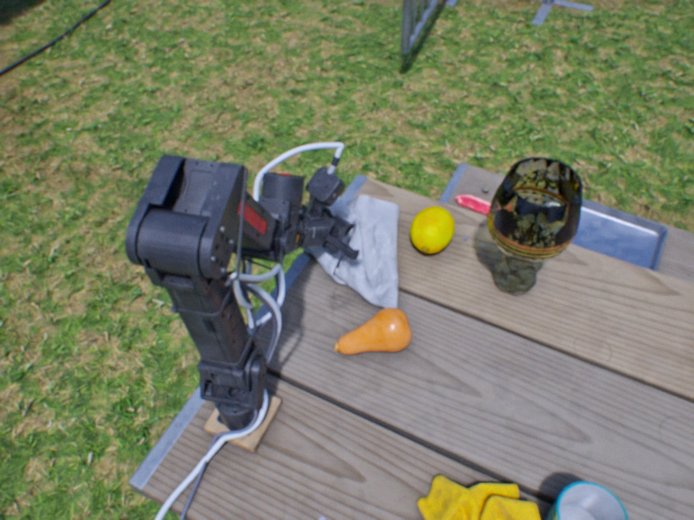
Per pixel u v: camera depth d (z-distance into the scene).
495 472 0.801
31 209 2.188
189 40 2.954
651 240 1.443
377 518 0.762
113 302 1.892
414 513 0.765
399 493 0.782
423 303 0.982
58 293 1.932
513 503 0.730
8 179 2.298
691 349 0.917
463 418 0.849
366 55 2.841
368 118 2.518
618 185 2.228
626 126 2.458
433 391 0.877
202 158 2.363
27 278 1.975
